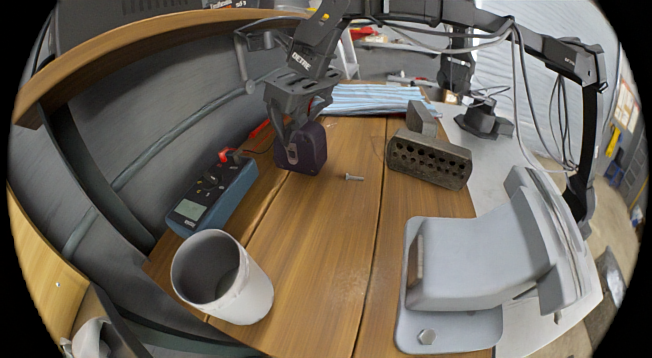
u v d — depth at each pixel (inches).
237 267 8.00
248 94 19.74
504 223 4.77
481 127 22.87
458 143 21.53
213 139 16.05
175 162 12.23
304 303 6.91
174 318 10.89
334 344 5.54
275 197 11.66
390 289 7.11
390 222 9.80
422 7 4.52
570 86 35.77
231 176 11.05
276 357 5.09
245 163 11.97
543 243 2.86
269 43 8.22
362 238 9.24
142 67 7.54
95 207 4.48
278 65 24.30
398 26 6.86
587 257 5.74
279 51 23.61
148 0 2.98
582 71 2.14
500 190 14.90
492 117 21.49
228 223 10.14
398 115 19.32
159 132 10.35
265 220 10.33
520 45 3.78
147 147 9.55
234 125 18.60
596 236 21.39
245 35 8.85
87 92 4.23
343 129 17.70
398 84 29.66
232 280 7.47
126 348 2.47
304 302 6.95
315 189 12.01
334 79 9.80
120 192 7.67
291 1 22.43
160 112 10.07
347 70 35.84
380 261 8.19
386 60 70.58
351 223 9.97
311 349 5.39
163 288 6.66
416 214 10.03
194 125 13.54
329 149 15.27
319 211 10.69
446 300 4.48
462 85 15.31
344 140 16.20
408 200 10.85
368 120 19.00
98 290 4.07
